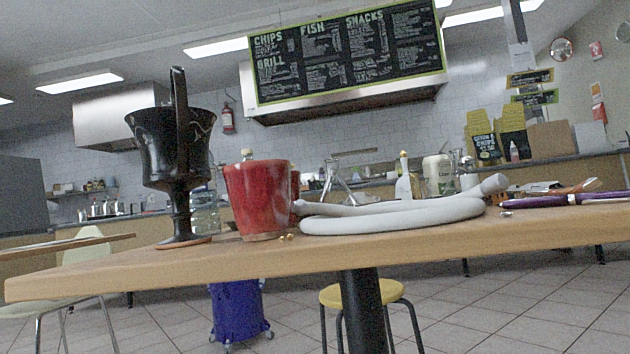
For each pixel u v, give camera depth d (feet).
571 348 4.652
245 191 1.258
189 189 1.582
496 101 16.818
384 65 11.937
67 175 20.341
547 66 19.463
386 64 11.927
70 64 14.368
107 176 19.907
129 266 1.062
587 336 4.922
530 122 10.098
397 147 17.395
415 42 11.785
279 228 1.301
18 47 13.141
